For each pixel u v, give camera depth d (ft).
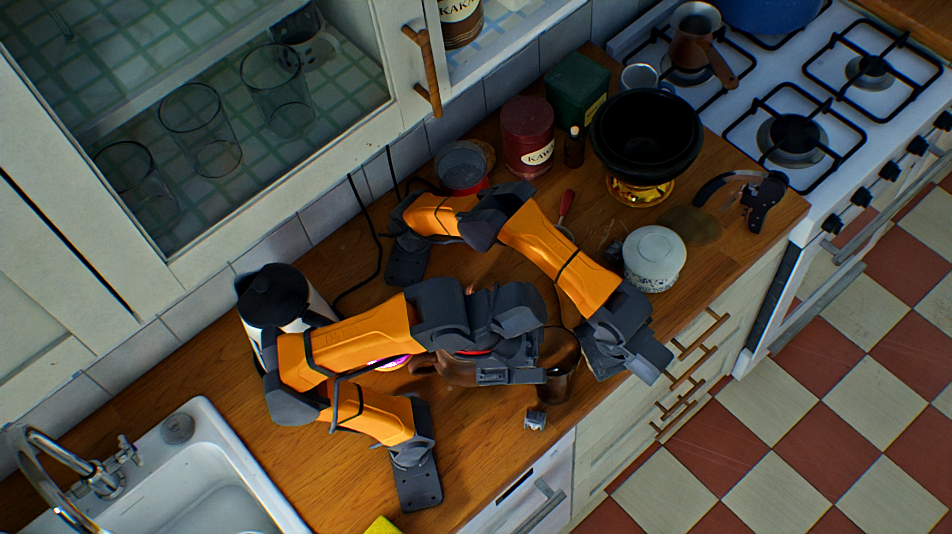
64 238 2.868
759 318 6.939
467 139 5.877
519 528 5.290
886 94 5.975
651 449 7.787
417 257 5.428
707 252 5.319
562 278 4.153
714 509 7.495
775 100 6.027
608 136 5.455
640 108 5.446
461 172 5.334
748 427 7.811
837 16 6.341
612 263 5.309
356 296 5.372
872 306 8.267
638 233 5.059
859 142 5.744
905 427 7.696
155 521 5.220
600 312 4.068
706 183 5.281
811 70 6.126
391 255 5.450
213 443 4.984
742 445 7.738
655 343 4.246
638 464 7.733
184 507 5.335
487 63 3.721
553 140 5.500
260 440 4.977
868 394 7.865
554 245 4.129
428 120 5.529
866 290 8.351
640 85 5.841
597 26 6.175
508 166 5.665
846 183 5.663
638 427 6.603
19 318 2.905
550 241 4.131
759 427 7.803
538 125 5.327
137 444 5.012
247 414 5.059
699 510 7.501
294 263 5.522
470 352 3.667
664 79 6.194
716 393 7.991
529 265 5.377
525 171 5.598
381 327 3.485
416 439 4.410
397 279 5.365
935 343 8.042
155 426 5.059
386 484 4.796
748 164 5.598
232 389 5.142
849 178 5.680
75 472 4.976
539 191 5.630
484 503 4.749
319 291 5.410
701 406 7.938
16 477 4.991
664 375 6.024
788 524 7.385
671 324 5.111
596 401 4.958
